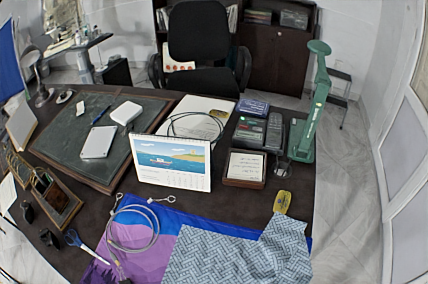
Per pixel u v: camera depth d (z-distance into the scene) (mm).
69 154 639
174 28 1349
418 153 930
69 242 432
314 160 649
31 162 622
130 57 2730
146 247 457
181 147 509
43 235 382
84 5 2163
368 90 1941
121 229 484
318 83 451
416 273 568
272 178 605
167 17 1949
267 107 806
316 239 1184
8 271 638
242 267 424
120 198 550
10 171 539
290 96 2243
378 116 1630
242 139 649
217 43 1451
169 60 2357
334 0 1570
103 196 550
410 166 1010
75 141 685
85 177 577
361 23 1622
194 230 496
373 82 1803
